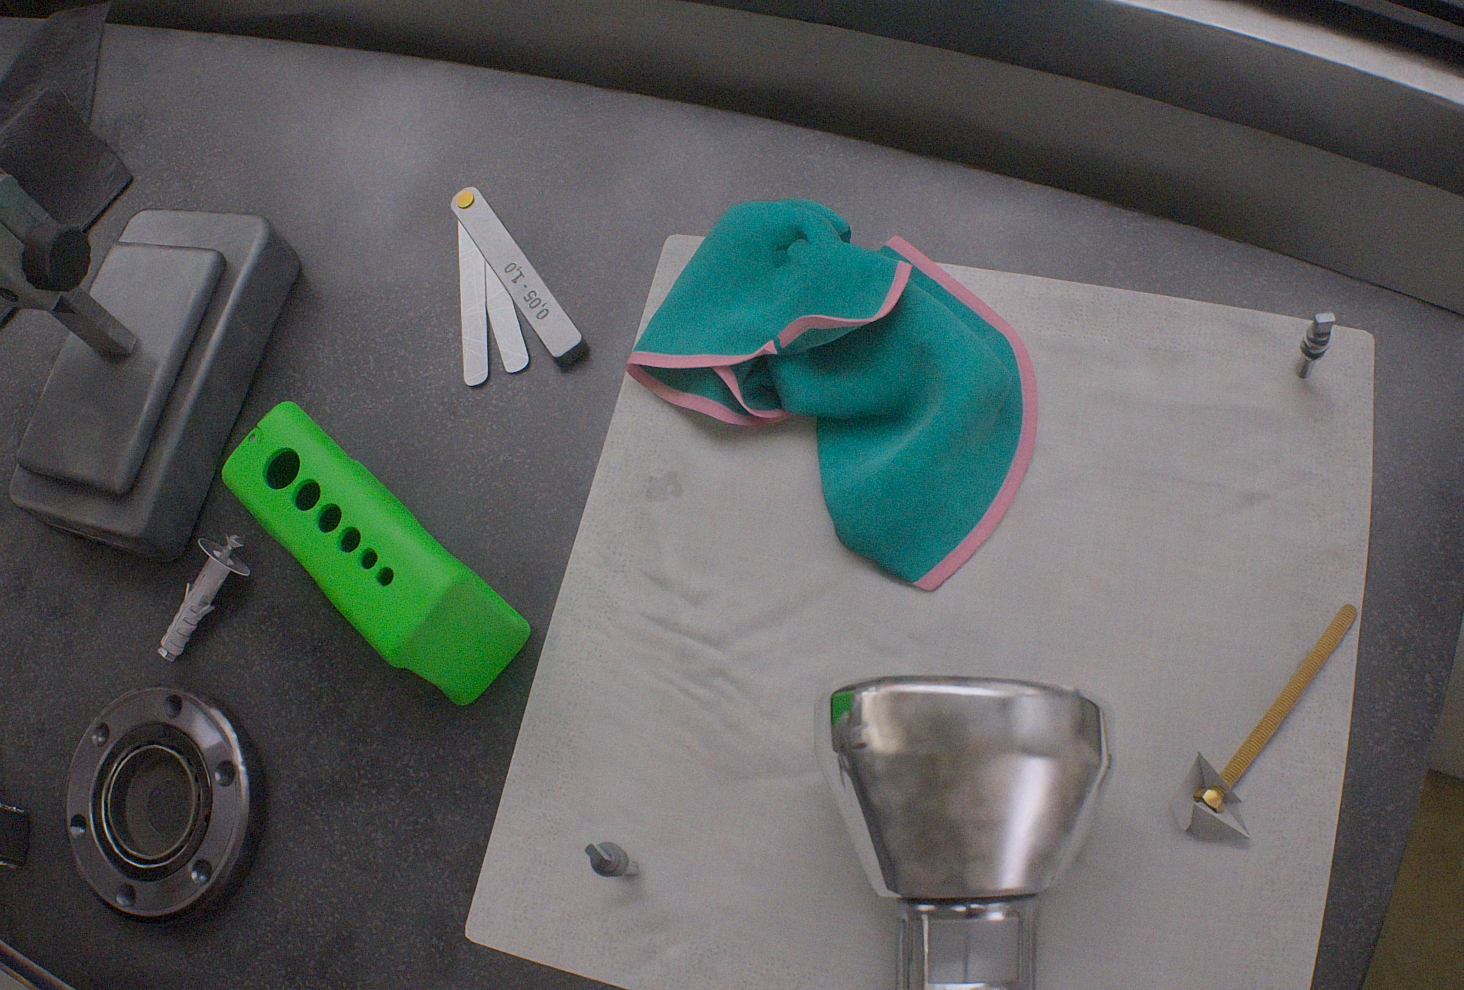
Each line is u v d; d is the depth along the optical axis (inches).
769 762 15.68
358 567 15.00
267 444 16.03
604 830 15.77
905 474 15.80
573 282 19.17
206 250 18.89
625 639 16.73
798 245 17.11
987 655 15.61
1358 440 15.53
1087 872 14.29
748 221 17.29
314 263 20.55
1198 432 16.10
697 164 19.56
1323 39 14.93
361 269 20.24
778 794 15.50
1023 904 12.69
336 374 19.51
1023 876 12.34
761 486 17.16
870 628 16.08
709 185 19.34
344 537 15.36
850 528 16.12
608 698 16.46
